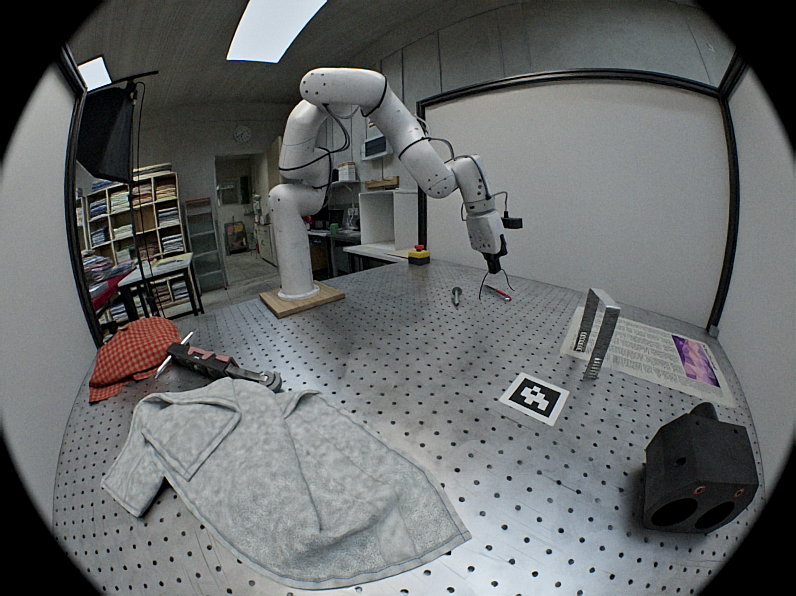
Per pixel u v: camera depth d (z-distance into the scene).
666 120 0.345
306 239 0.651
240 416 0.252
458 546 0.148
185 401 0.241
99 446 0.154
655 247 0.505
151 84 1.294
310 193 0.635
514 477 0.207
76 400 0.200
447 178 0.496
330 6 1.179
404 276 0.907
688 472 0.085
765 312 0.129
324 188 0.668
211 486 0.166
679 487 0.082
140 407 0.217
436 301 0.675
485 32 1.128
